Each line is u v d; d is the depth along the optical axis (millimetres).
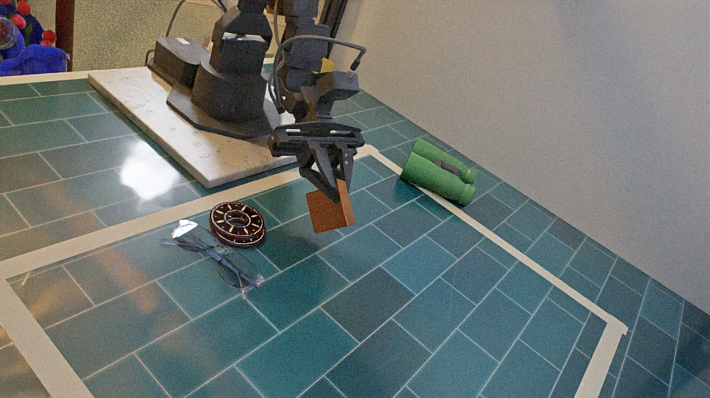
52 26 2884
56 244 563
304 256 691
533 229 990
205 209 700
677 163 918
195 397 474
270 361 535
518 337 707
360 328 618
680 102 890
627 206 989
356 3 1241
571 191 1047
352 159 707
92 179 671
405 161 1041
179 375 487
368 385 553
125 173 704
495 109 1099
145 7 3624
